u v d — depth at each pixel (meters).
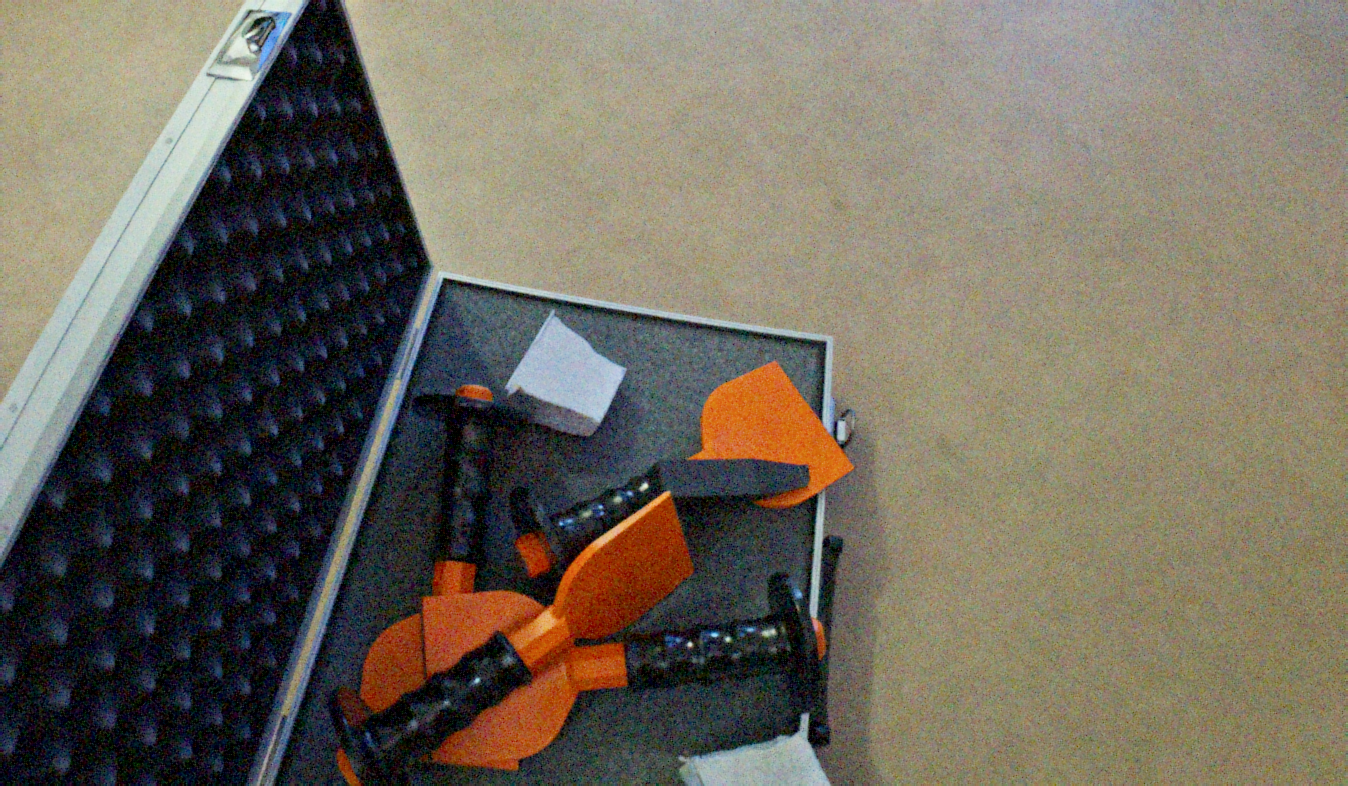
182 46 1.067
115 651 0.379
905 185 0.917
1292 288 0.801
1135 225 0.868
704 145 0.959
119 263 0.404
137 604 0.398
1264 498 0.657
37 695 0.330
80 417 0.364
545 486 0.638
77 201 0.900
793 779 0.466
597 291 0.835
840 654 0.599
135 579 0.392
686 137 0.968
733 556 0.598
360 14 1.106
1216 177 0.907
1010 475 0.692
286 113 0.529
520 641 0.502
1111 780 0.525
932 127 0.972
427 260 0.754
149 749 0.391
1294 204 0.875
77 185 0.915
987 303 0.813
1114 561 0.633
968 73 1.029
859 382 0.763
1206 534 0.641
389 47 1.066
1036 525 0.660
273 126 0.526
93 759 0.361
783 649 0.501
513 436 0.667
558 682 0.512
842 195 0.910
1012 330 0.791
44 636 0.332
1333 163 0.913
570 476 0.644
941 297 0.821
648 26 1.089
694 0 1.122
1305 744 0.532
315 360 0.578
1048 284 0.825
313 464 0.597
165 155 0.452
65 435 0.342
